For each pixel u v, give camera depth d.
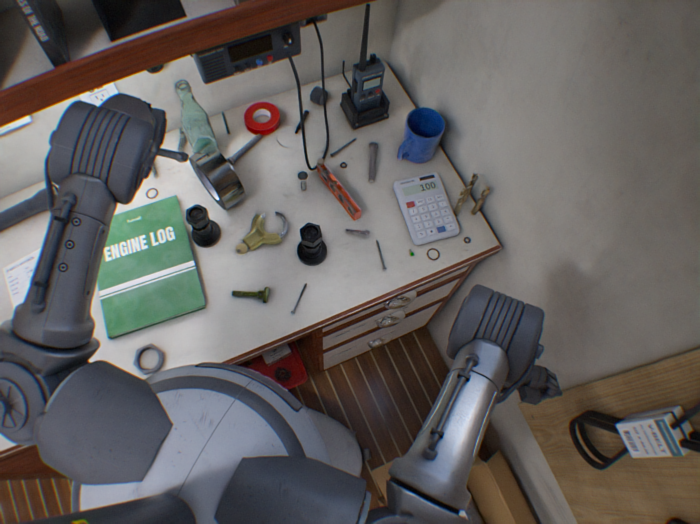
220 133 1.058
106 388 0.400
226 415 0.403
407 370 1.654
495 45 0.754
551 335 0.940
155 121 0.613
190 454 0.376
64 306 0.404
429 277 0.947
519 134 0.794
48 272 0.396
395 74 1.160
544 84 0.685
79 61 0.552
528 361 0.460
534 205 0.834
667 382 0.639
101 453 0.370
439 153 1.055
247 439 0.394
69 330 0.406
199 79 0.964
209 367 0.457
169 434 0.385
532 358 0.474
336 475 0.400
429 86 1.024
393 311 1.176
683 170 0.511
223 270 0.939
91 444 0.371
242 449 0.387
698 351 0.563
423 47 0.978
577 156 0.680
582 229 0.733
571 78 0.627
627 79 0.537
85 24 0.623
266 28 0.634
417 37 0.983
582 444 0.935
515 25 0.688
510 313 0.461
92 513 0.229
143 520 0.265
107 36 0.614
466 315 0.466
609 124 0.596
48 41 0.531
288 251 0.958
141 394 0.409
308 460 0.409
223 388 0.425
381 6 0.989
